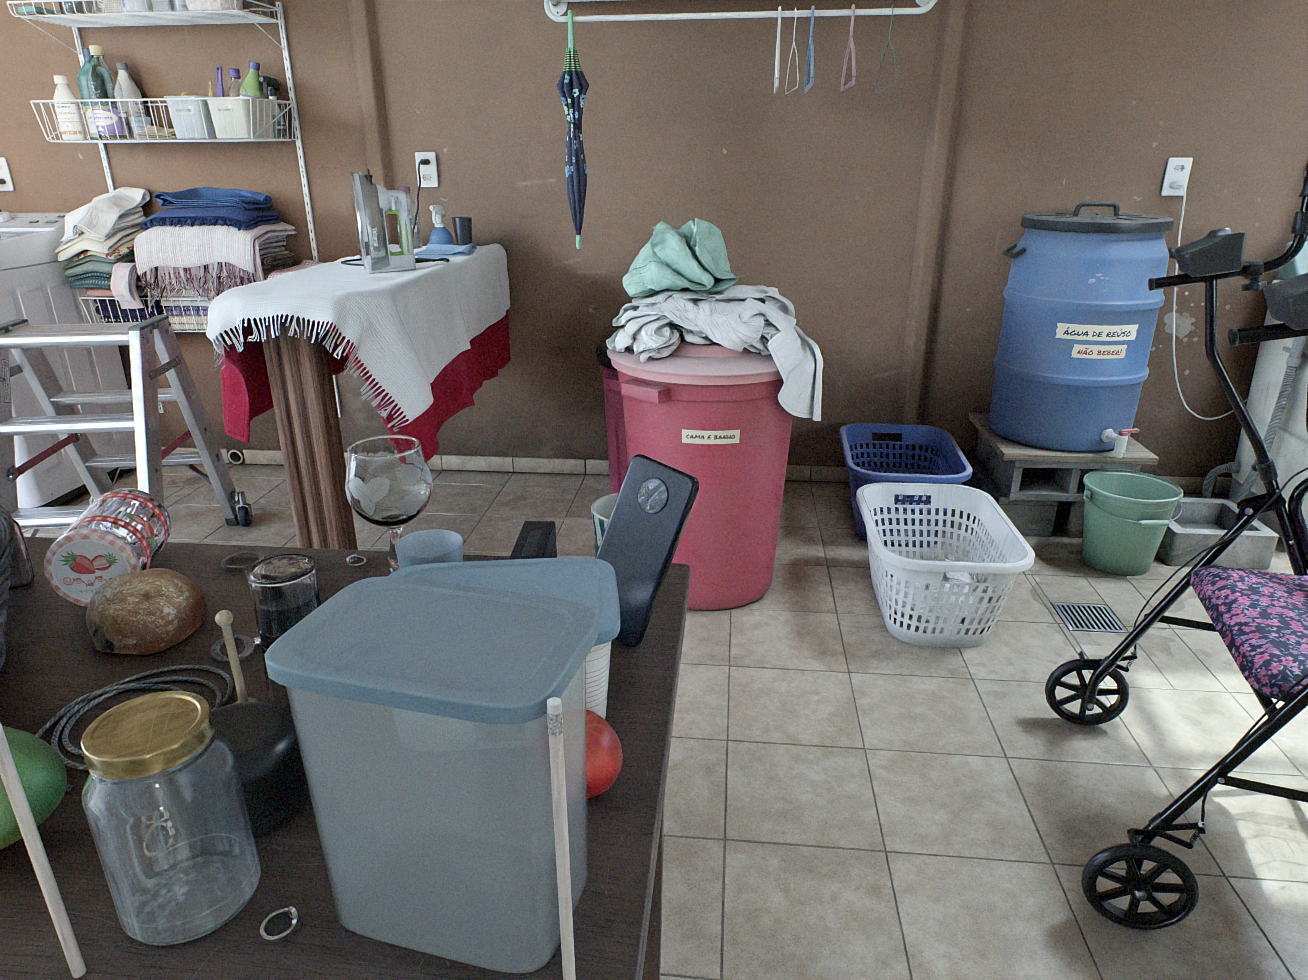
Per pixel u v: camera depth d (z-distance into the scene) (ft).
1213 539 8.630
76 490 10.595
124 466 9.296
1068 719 6.367
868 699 6.699
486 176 10.113
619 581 2.668
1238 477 9.925
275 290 7.054
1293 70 8.864
